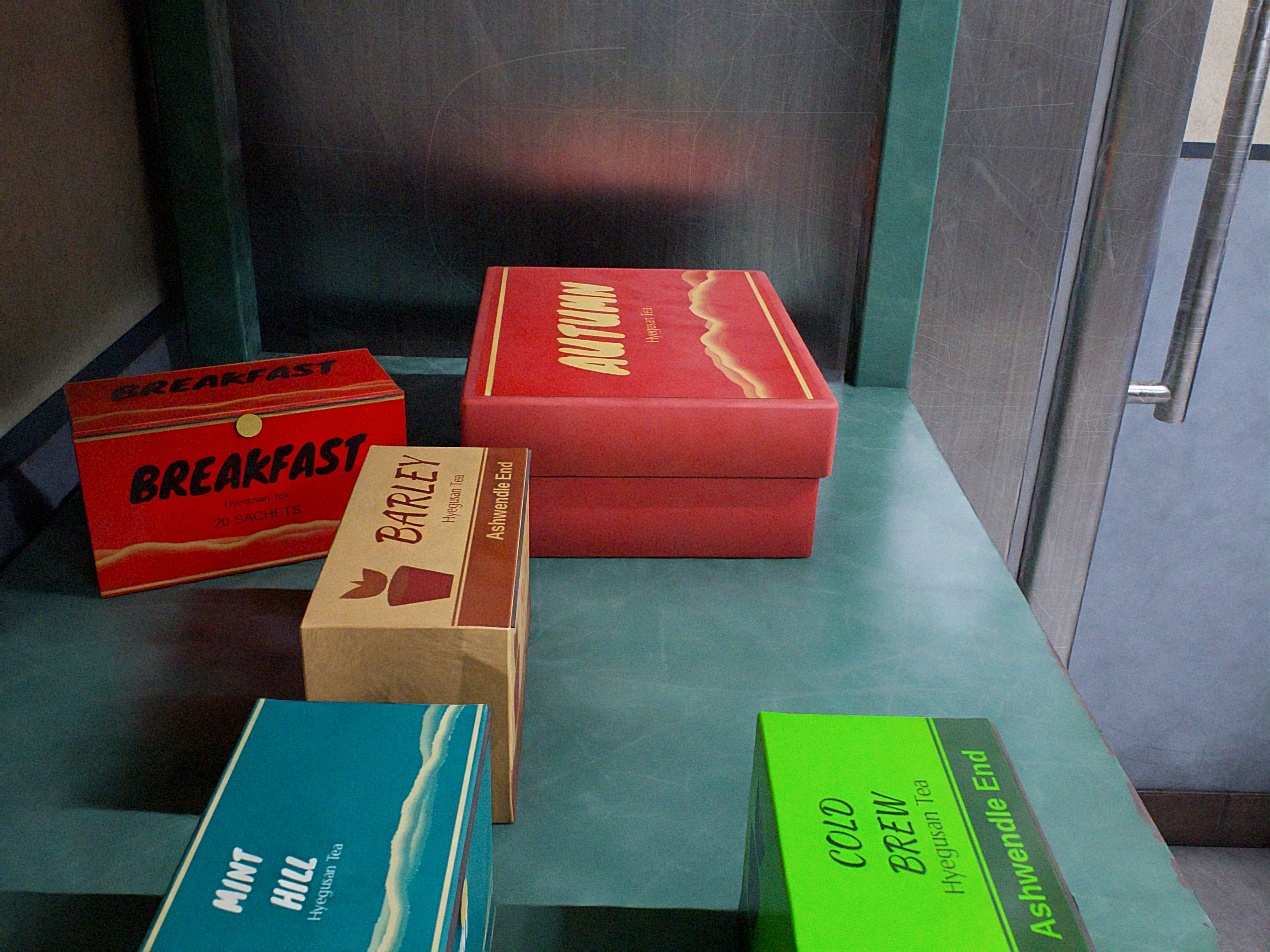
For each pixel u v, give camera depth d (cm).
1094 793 40.2
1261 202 141.7
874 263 71.1
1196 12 74.1
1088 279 81.4
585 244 80.3
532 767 40.6
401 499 42.2
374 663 35.3
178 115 67.6
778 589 51.7
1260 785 177.6
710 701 44.2
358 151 77.8
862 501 59.7
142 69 68.9
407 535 39.8
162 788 39.0
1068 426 85.7
